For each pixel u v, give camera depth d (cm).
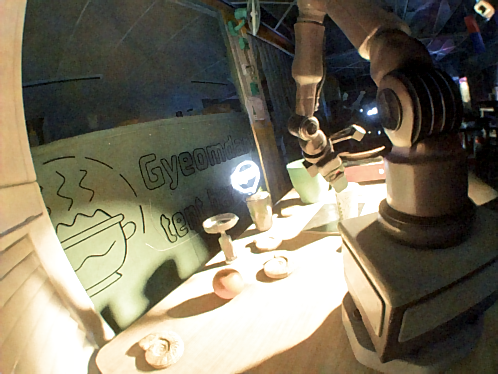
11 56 24.4
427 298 14.1
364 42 20.0
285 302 39.5
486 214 17.0
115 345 33.0
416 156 17.3
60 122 215.0
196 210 146.4
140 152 113.3
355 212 60.7
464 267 13.0
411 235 18.1
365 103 675.3
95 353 34.3
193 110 176.9
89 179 87.6
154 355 29.2
